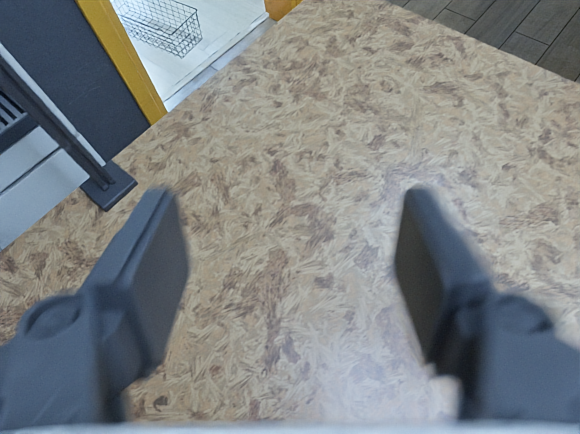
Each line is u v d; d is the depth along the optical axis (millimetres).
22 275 500
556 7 1759
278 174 543
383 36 654
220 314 459
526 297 73
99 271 74
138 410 418
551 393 56
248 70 640
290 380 420
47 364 60
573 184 503
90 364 60
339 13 689
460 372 78
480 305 77
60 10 1005
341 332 440
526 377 58
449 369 80
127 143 1430
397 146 550
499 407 54
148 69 1764
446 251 82
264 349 437
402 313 444
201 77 1717
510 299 74
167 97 1672
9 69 360
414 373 415
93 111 1246
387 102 588
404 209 105
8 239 829
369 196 517
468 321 74
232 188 538
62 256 509
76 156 469
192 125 595
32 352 62
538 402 55
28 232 529
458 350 76
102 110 1269
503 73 598
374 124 571
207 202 530
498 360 61
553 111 558
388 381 413
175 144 580
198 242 504
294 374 423
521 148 534
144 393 425
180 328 455
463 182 516
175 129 594
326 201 518
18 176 766
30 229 531
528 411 54
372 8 689
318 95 604
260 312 456
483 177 517
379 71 618
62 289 488
